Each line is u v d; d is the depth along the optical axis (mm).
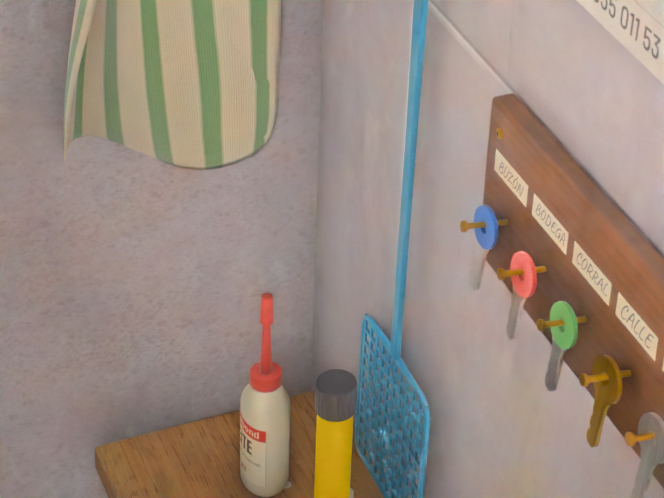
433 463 1149
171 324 1261
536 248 922
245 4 1073
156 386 1283
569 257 889
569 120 898
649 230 844
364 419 1201
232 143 1117
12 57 1102
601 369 849
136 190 1192
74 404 1257
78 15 1047
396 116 1104
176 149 1106
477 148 1004
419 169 1085
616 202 868
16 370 1220
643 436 811
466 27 989
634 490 833
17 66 1106
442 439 1128
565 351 881
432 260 1091
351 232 1212
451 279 1070
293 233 1270
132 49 1058
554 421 975
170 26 1053
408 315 1143
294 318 1309
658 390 831
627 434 808
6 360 1212
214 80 1086
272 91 1121
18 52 1102
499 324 1018
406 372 1117
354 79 1157
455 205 1045
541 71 916
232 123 1109
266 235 1260
